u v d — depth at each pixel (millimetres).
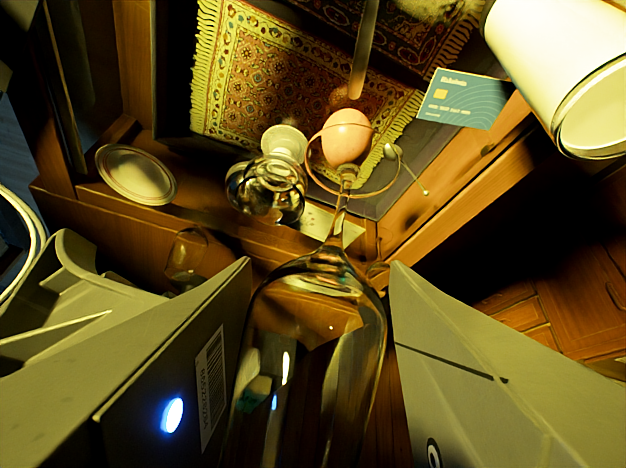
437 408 66
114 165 437
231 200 421
